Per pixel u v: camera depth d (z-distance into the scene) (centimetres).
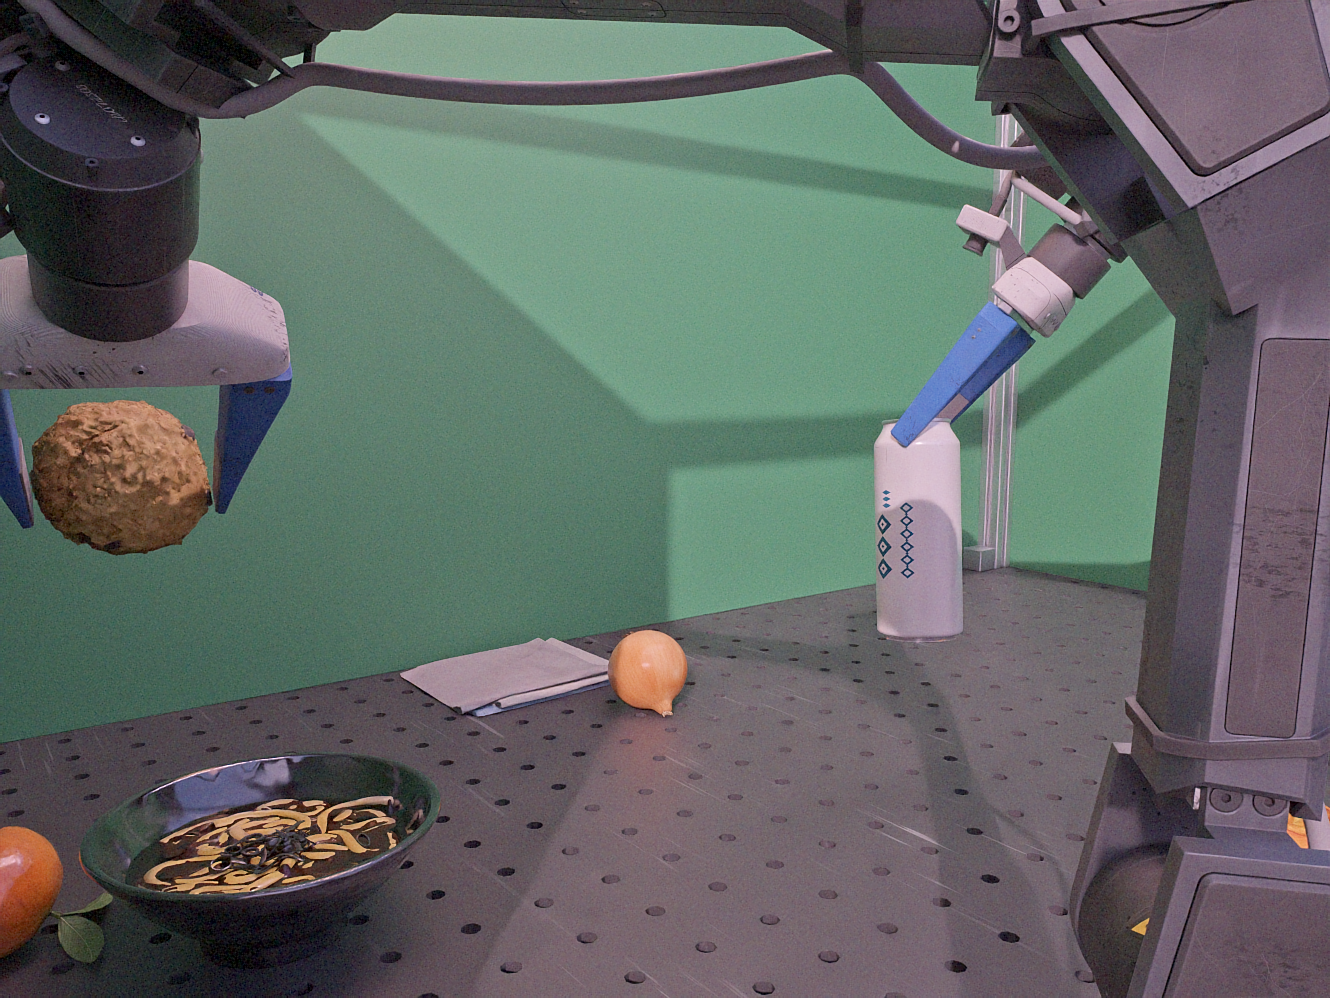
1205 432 27.8
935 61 30.7
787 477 148.8
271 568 106.1
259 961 58.8
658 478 134.8
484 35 113.9
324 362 107.1
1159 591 30.3
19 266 38.8
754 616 141.5
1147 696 30.9
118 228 33.8
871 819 78.7
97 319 37.4
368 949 61.0
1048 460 169.9
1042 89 29.1
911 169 157.8
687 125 131.7
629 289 129.0
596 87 34.3
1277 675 27.5
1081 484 165.5
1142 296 155.3
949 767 88.9
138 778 85.7
